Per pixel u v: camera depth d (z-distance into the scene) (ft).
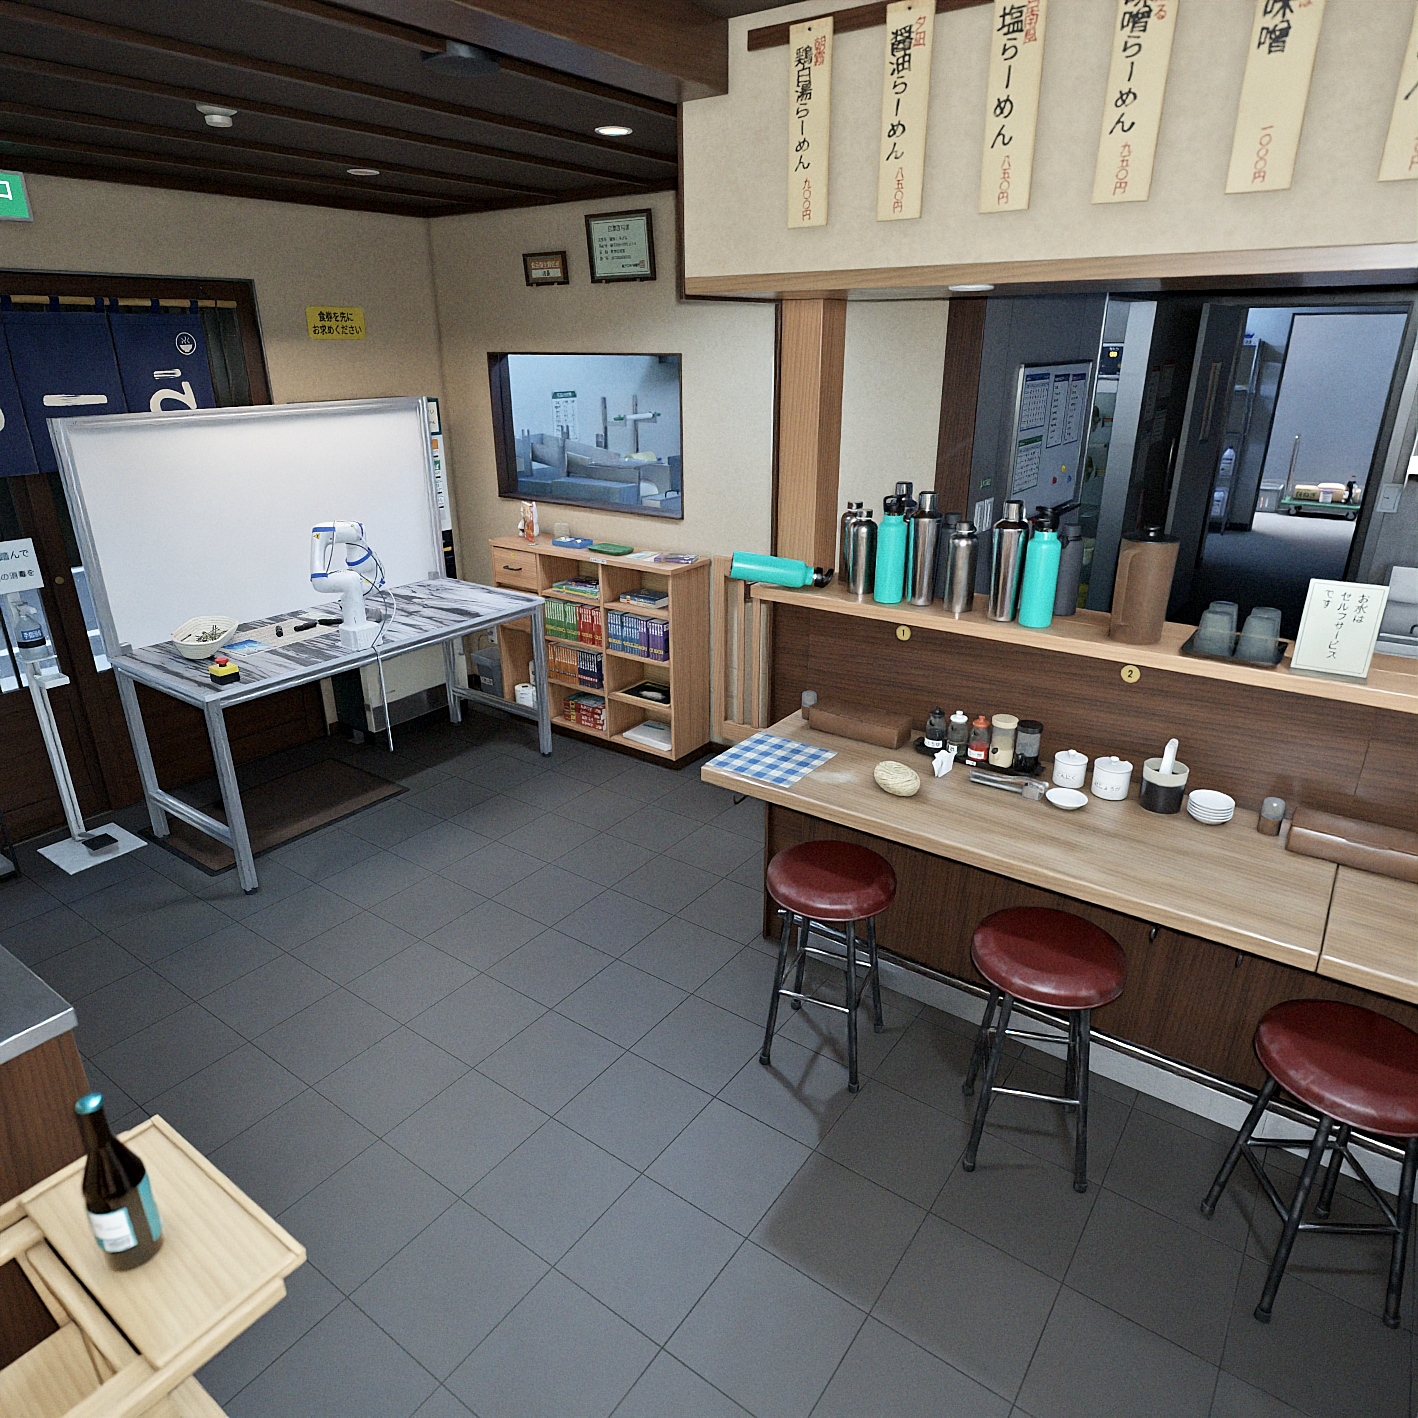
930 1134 7.750
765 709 14.042
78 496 10.753
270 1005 9.292
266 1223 4.209
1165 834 6.660
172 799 11.875
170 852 12.067
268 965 9.887
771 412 12.488
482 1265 6.674
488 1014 9.153
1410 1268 6.618
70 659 12.364
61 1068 5.066
